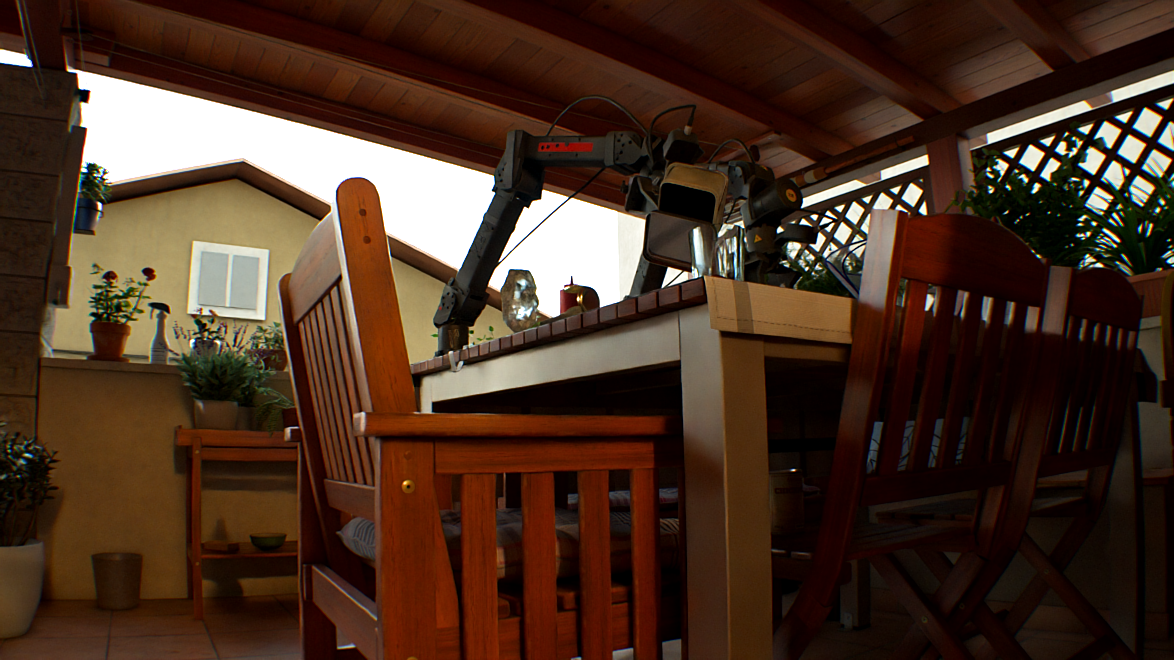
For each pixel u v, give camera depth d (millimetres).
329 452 1134
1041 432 1212
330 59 2656
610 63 2845
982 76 2878
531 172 1419
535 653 804
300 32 2758
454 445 789
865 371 912
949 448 1033
